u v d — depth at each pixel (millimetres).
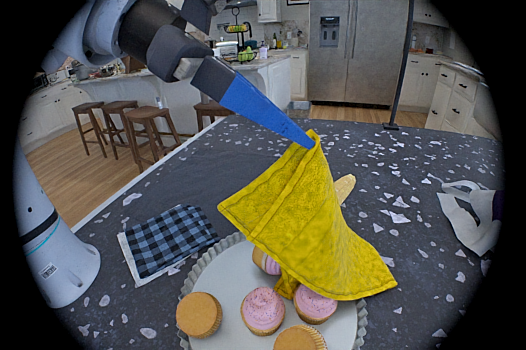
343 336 271
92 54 158
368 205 489
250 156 724
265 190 224
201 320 258
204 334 255
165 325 298
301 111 2154
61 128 3507
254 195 224
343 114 3277
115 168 2289
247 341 276
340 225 255
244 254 398
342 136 816
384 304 302
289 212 230
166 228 456
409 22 639
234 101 145
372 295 317
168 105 2330
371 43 2874
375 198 507
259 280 353
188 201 542
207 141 856
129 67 2083
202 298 275
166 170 683
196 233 439
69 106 3573
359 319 286
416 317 278
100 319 300
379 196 512
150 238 435
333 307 273
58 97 3337
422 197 496
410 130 837
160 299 333
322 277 251
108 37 127
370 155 682
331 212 229
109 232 465
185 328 251
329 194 223
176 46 95
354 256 335
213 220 480
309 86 3529
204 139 875
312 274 249
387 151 698
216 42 4279
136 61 1979
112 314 309
